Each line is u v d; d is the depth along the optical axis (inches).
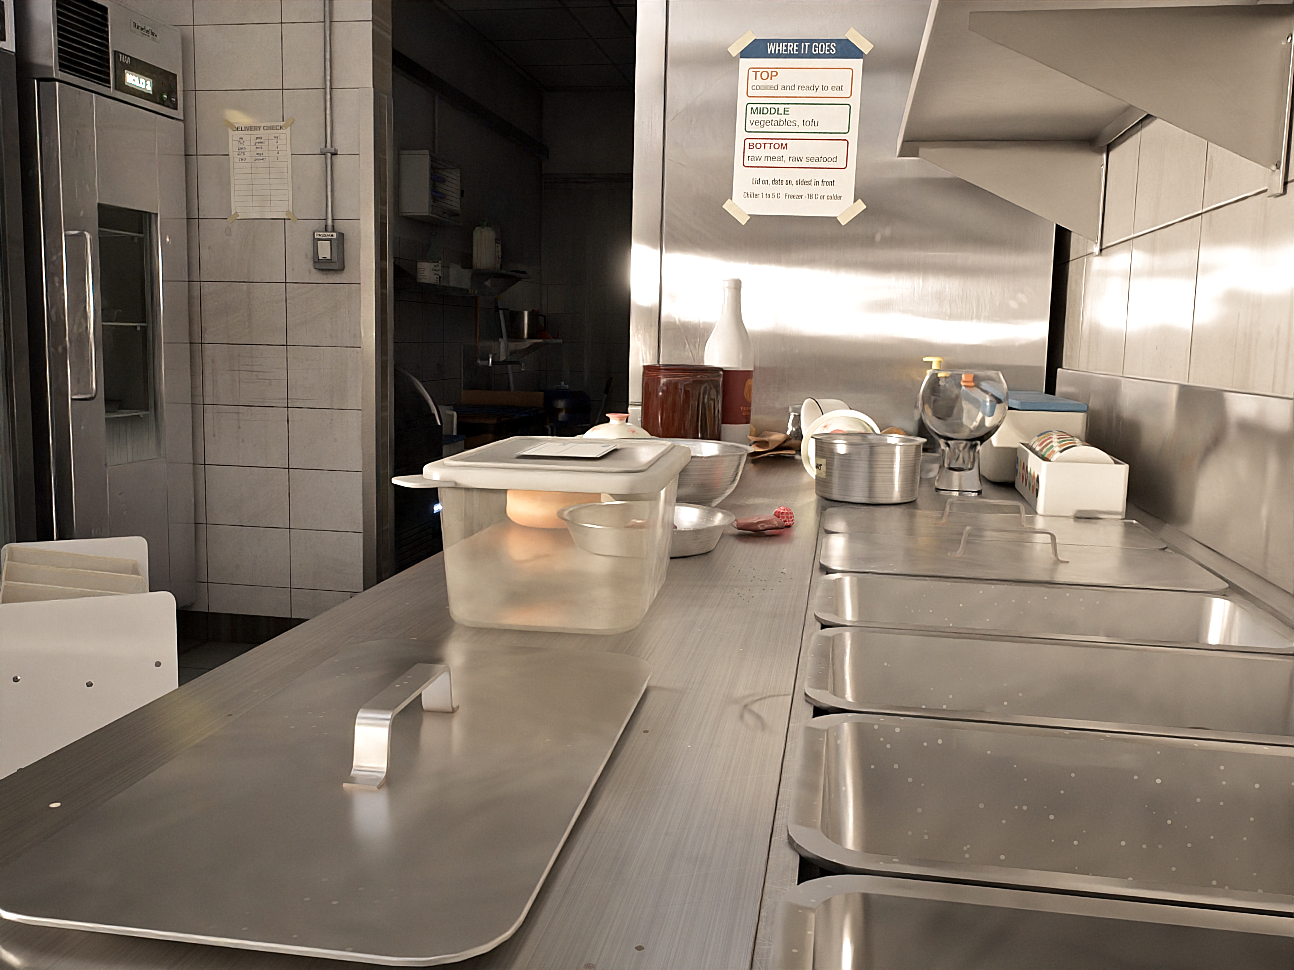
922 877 15.94
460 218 227.96
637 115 79.15
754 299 79.04
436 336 234.41
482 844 15.61
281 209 141.75
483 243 245.64
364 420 143.13
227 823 16.09
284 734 19.66
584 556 37.62
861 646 29.14
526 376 301.66
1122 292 60.79
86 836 15.58
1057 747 21.64
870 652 29.11
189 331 145.98
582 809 17.57
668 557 37.62
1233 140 38.78
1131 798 21.44
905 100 75.74
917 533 43.71
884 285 77.39
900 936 15.32
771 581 34.41
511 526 43.12
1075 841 21.65
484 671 23.58
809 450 57.22
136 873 14.56
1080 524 46.85
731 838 16.67
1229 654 27.81
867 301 77.71
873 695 29.14
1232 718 27.63
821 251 77.86
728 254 78.99
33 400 123.27
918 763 22.10
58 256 120.93
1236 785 21.11
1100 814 21.55
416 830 16.00
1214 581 35.97
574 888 15.06
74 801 17.43
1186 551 41.13
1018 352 76.37
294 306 143.05
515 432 217.81
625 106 301.90
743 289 79.09
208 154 142.66
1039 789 21.73
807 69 76.57
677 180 79.00
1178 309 50.30
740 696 23.29
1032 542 42.36
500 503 212.02
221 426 146.77
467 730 20.07
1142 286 56.68
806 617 31.02
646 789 18.40
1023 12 39.46
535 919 14.24
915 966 15.29
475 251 246.12
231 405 146.17
